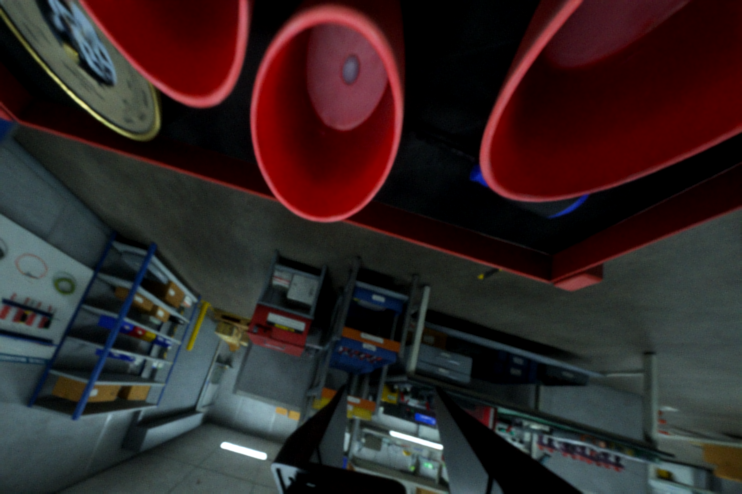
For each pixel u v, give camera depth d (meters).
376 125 0.163
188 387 4.505
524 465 0.069
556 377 1.807
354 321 1.764
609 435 1.327
